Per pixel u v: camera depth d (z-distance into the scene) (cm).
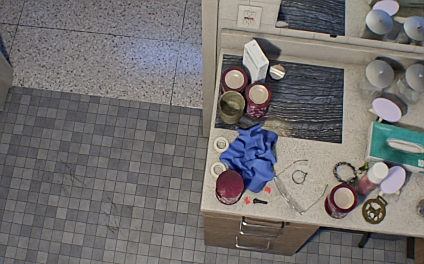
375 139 163.6
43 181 253.8
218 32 175.6
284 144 168.5
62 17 285.2
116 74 273.2
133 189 252.4
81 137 261.5
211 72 199.3
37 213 248.4
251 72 170.0
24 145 260.1
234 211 161.3
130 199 250.7
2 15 286.1
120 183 253.4
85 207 249.4
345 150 167.7
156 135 261.7
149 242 243.8
